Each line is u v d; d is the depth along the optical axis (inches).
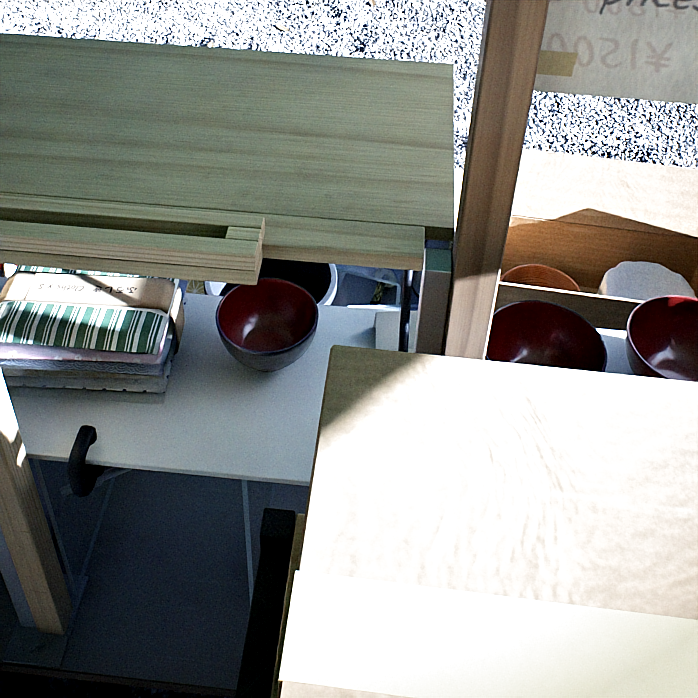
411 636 15.98
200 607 39.78
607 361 37.10
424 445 19.03
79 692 61.23
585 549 17.31
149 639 38.69
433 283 24.43
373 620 16.19
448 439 19.16
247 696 21.92
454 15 133.36
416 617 16.24
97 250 23.25
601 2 21.07
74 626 39.05
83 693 61.58
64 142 27.20
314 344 37.51
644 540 17.48
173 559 41.45
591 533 17.57
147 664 37.90
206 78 30.04
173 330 35.98
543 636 16.02
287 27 129.92
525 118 20.82
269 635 23.04
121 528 42.57
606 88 22.50
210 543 42.08
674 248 52.07
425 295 24.73
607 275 49.77
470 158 21.70
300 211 24.99
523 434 19.29
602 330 38.39
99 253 23.31
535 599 16.55
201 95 29.26
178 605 39.83
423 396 20.00
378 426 19.38
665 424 19.55
